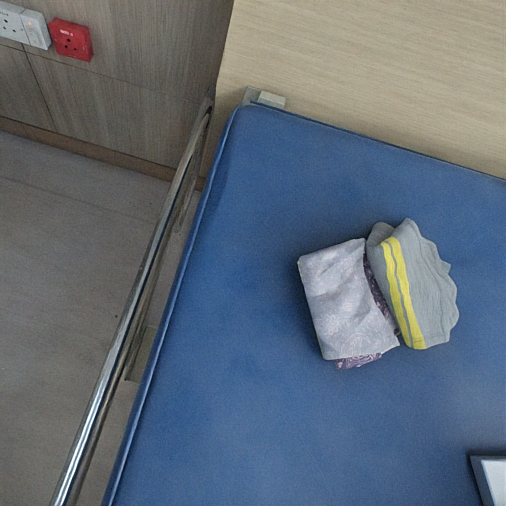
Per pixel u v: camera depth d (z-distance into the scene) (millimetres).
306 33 526
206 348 390
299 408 374
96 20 761
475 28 459
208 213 472
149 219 1228
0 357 973
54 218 1179
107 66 875
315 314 391
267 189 501
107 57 848
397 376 404
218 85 663
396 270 407
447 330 416
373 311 399
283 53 566
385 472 359
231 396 371
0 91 1091
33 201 1196
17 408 927
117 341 501
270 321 411
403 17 470
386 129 647
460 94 546
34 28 789
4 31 822
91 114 1072
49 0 747
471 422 395
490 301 469
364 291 409
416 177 548
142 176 1302
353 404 383
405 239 434
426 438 379
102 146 1221
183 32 730
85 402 954
